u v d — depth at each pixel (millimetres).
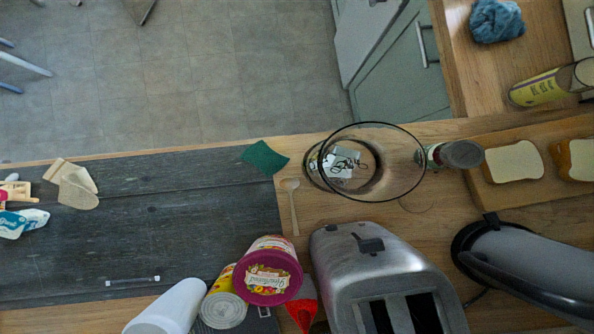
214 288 334
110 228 421
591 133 410
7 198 378
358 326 228
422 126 432
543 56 438
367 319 297
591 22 383
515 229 378
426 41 567
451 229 421
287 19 1386
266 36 1381
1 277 417
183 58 1375
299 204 424
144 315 293
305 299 357
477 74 437
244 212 422
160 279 416
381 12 716
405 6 619
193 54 1376
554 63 437
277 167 399
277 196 425
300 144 430
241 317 316
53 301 414
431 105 581
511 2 409
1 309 414
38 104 1362
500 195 404
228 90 1364
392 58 737
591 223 421
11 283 416
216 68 1371
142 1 1395
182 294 349
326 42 1378
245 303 318
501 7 385
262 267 308
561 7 443
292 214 414
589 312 215
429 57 567
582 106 433
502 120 432
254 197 424
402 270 234
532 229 421
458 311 230
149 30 1385
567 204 423
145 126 1353
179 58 1375
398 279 232
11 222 371
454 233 421
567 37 440
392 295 230
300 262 419
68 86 1367
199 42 1380
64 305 416
